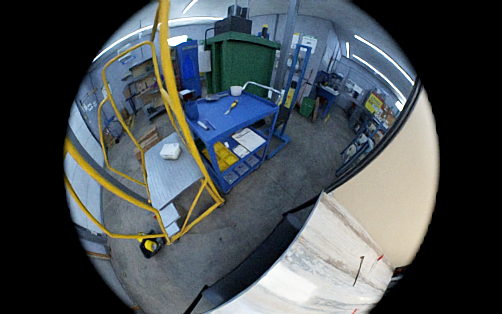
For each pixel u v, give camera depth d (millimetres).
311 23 799
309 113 2378
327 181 1456
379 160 225
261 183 1352
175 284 462
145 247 594
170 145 577
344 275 216
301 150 1772
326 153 1826
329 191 496
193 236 890
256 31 1823
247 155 870
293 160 1621
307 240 379
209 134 517
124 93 1315
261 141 1016
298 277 270
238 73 962
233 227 1018
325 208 474
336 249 332
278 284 255
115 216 614
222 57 799
